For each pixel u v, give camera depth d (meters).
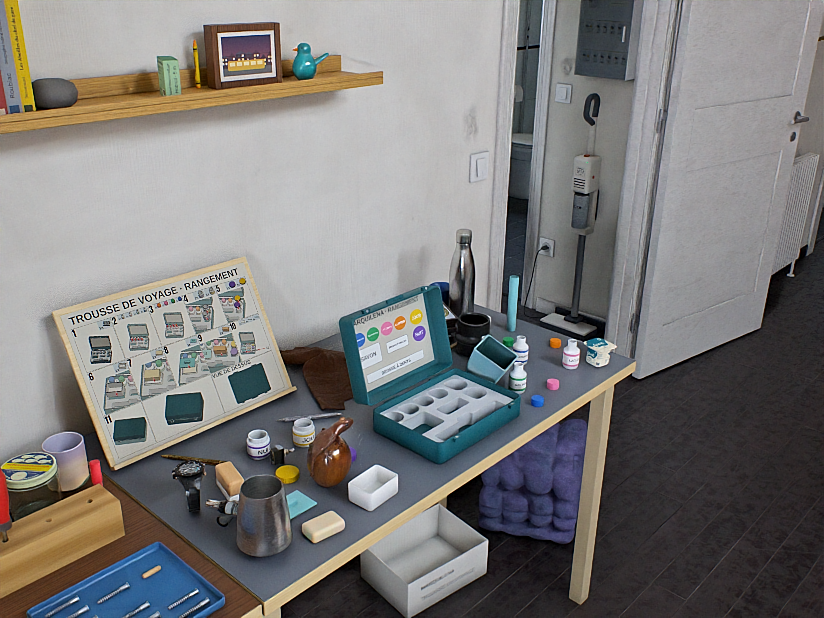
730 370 3.659
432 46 2.153
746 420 3.262
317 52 1.880
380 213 2.183
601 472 2.168
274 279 1.974
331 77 1.738
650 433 3.161
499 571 2.437
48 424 1.643
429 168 2.279
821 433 3.182
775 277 4.746
